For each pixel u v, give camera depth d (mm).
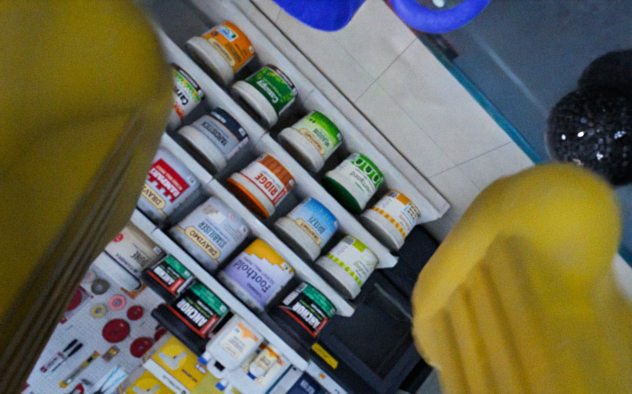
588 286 71
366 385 3670
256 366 2954
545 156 529
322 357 3556
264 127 3361
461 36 481
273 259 3077
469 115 2658
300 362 2998
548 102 471
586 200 73
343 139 3440
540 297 66
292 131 3249
